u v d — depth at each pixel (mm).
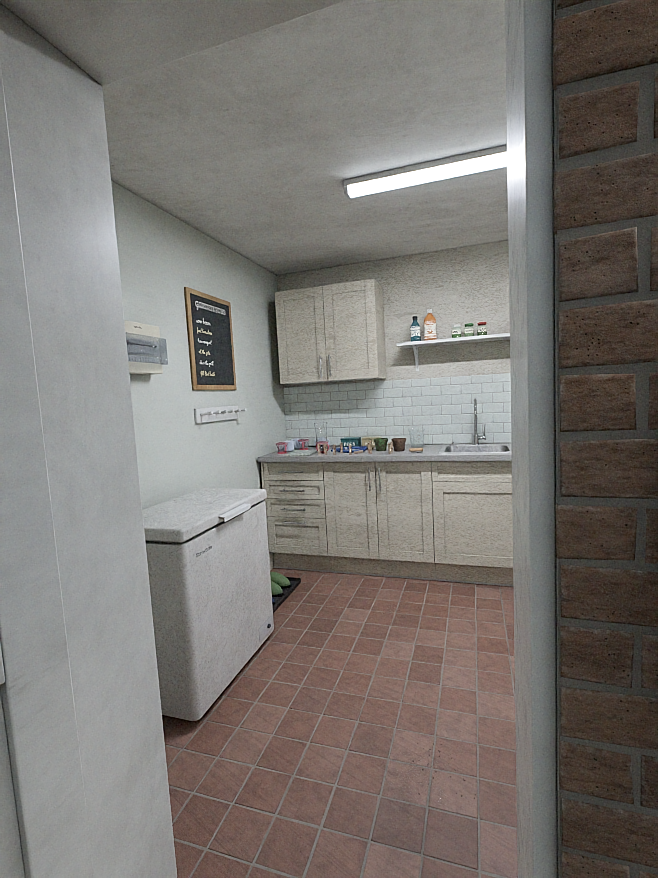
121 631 989
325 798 1481
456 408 3456
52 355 842
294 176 2129
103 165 969
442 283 3399
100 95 965
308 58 1394
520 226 570
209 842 1355
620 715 521
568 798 553
